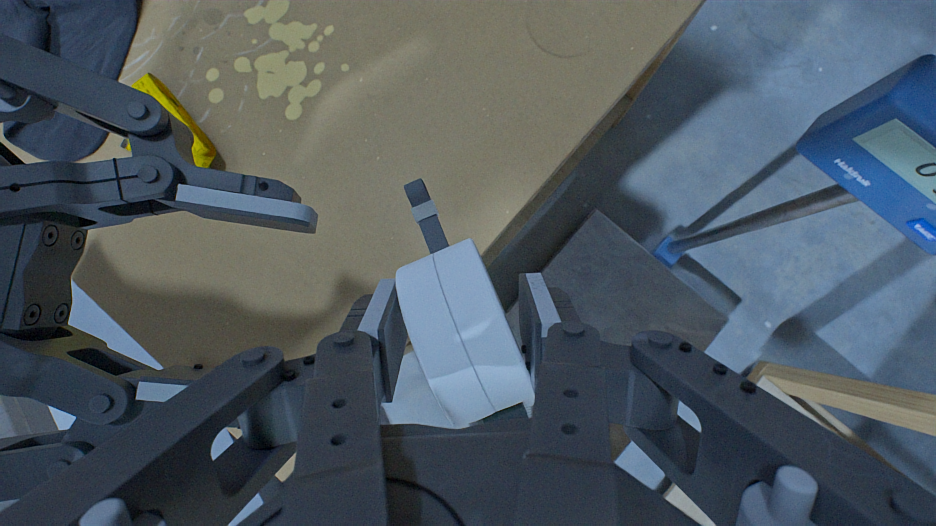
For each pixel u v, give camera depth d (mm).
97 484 69
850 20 1334
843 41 1328
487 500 65
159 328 371
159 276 375
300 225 144
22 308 126
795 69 1321
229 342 369
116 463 72
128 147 381
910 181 497
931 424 682
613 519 52
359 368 96
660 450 98
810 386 912
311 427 72
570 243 1199
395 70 391
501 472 70
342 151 384
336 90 389
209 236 378
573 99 386
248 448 102
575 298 1184
